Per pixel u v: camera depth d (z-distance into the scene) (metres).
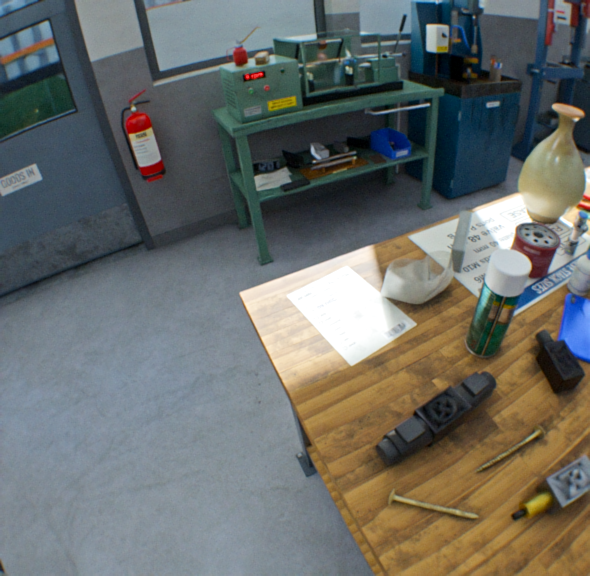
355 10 2.019
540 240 0.655
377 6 2.161
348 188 2.821
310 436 0.518
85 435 1.409
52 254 2.265
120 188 2.239
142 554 1.027
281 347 0.641
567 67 2.450
